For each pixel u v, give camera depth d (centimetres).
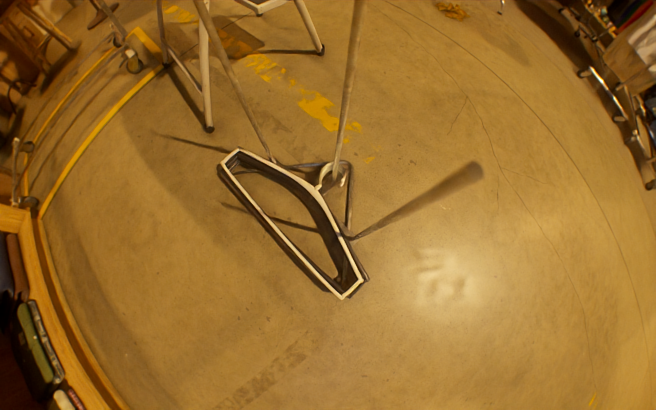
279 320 44.4
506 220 51.5
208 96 43.7
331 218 44.3
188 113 55.4
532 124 60.9
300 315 44.9
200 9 13.2
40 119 56.2
